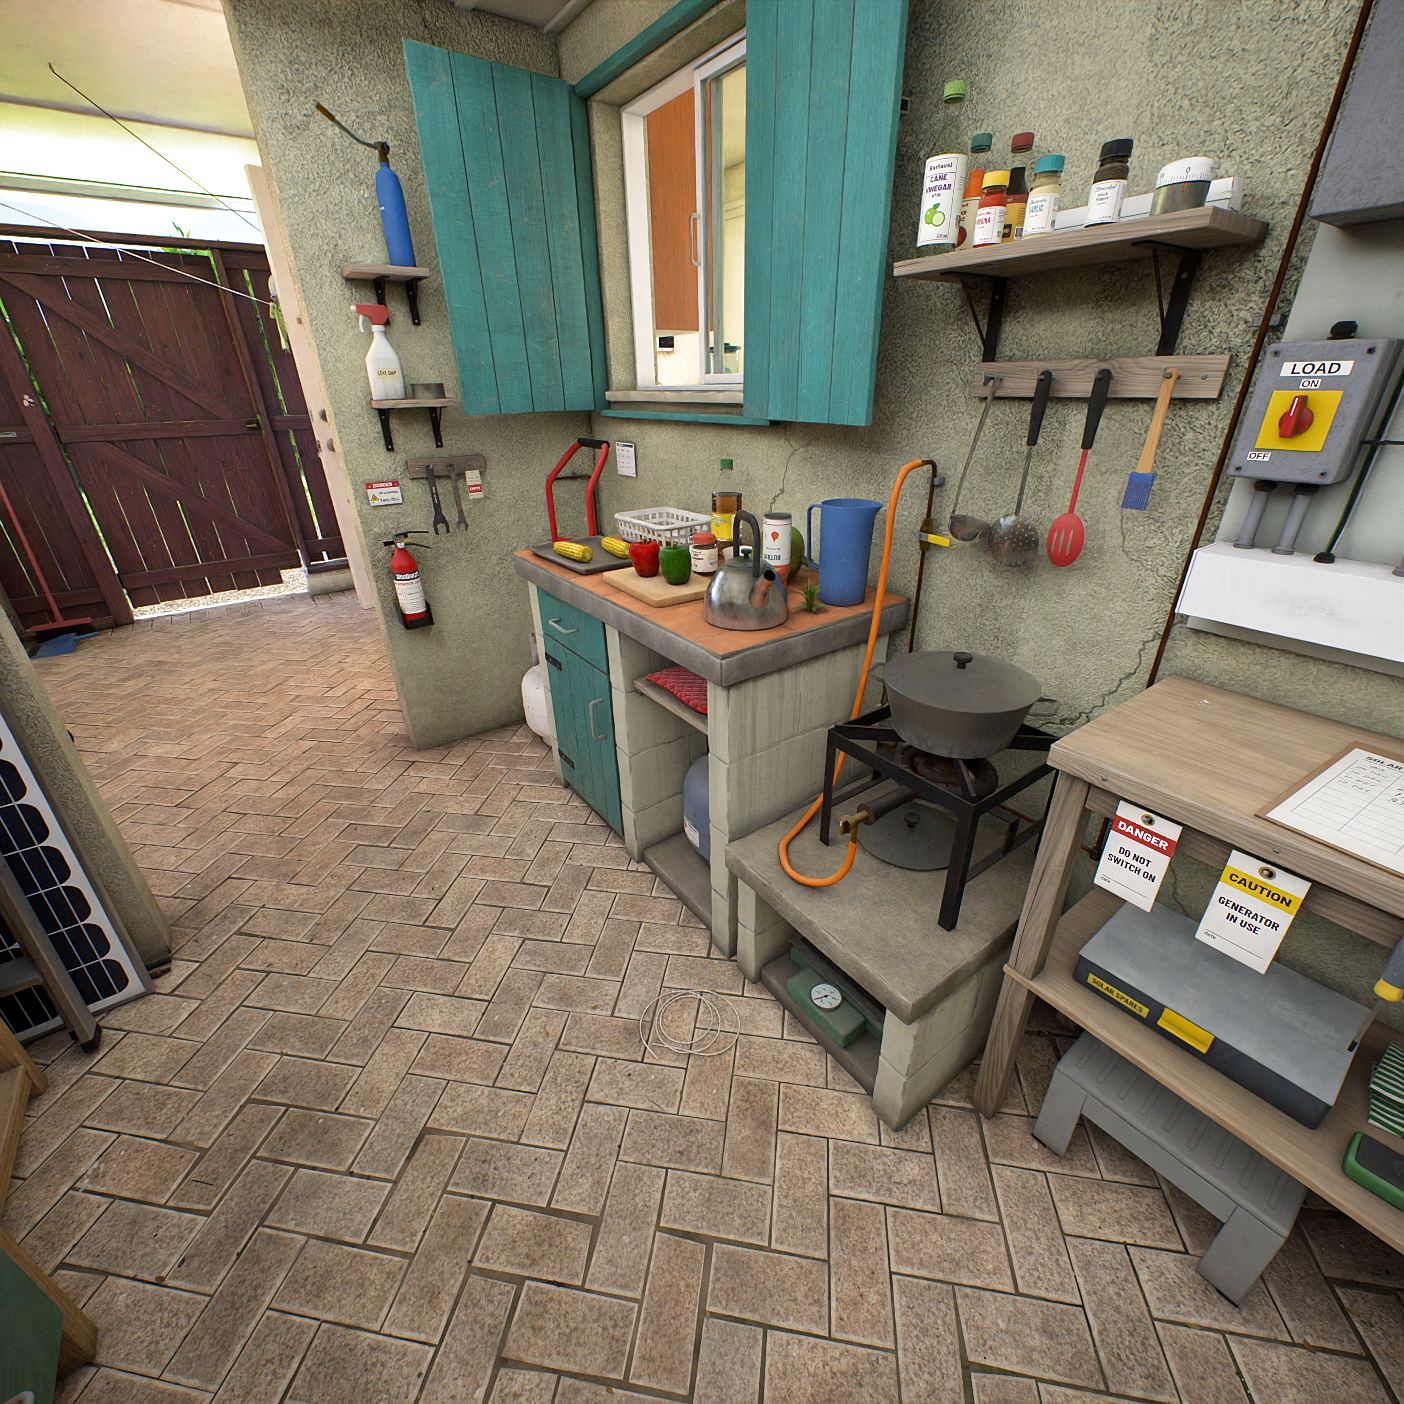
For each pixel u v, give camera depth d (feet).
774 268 4.694
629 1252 3.641
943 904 3.961
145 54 7.107
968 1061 4.559
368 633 12.900
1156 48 3.091
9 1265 2.794
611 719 6.069
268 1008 5.137
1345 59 2.584
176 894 6.301
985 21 3.634
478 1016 5.029
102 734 9.267
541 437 8.187
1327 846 2.362
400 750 8.726
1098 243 2.942
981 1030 4.486
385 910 6.053
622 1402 3.105
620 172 7.040
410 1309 3.433
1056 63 3.423
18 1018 4.800
